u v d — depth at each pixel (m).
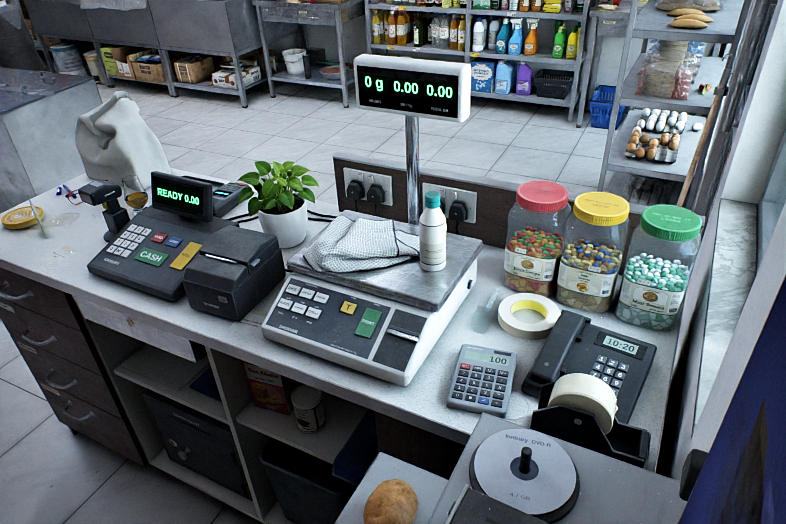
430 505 0.889
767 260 0.628
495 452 0.708
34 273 1.491
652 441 0.967
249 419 1.485
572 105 4.469
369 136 4.493
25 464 2.082
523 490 0.664
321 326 1.154
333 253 1.166
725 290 1.108
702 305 1.172
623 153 2.914
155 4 5.032
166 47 5.242
